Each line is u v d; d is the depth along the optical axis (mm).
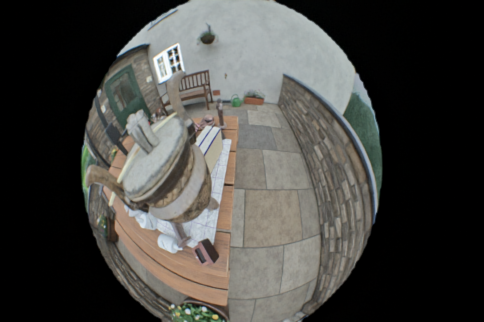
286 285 454
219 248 221
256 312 297
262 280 551
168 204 98
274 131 1605
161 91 1974
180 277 316
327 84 1151
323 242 566
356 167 301
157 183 66
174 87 82
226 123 508
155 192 68
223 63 1573
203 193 137
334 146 628
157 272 291
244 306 375
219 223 260
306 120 1146
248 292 486
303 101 1124
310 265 504
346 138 422
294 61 1167
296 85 1201
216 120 530
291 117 1643
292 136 1543
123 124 1032
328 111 626
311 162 1087
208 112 2053
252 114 1920
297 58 1064
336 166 599
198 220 260
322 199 793
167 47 920
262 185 1092
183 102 2425
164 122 99
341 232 355
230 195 304
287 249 692
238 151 1372
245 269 639
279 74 1589
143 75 1097
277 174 1156
